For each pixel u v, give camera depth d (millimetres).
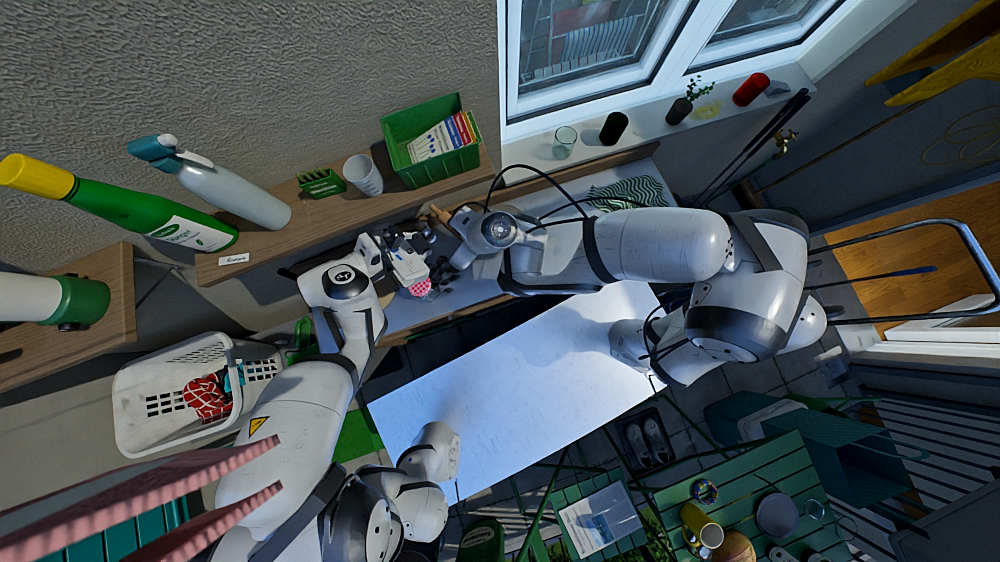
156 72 268
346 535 232
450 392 882
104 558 699
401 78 387
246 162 419
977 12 134
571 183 861
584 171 832
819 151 1314
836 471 844
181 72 277
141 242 485
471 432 857
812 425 989
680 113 724
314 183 431
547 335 903
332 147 460
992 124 795
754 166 1525
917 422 1249
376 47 333
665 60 660
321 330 806
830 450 851
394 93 406
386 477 517
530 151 776
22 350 427
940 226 1596
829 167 1297
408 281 595
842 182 1266
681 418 1461
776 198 1610
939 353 1177
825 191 1349
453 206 796
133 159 341
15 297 338
